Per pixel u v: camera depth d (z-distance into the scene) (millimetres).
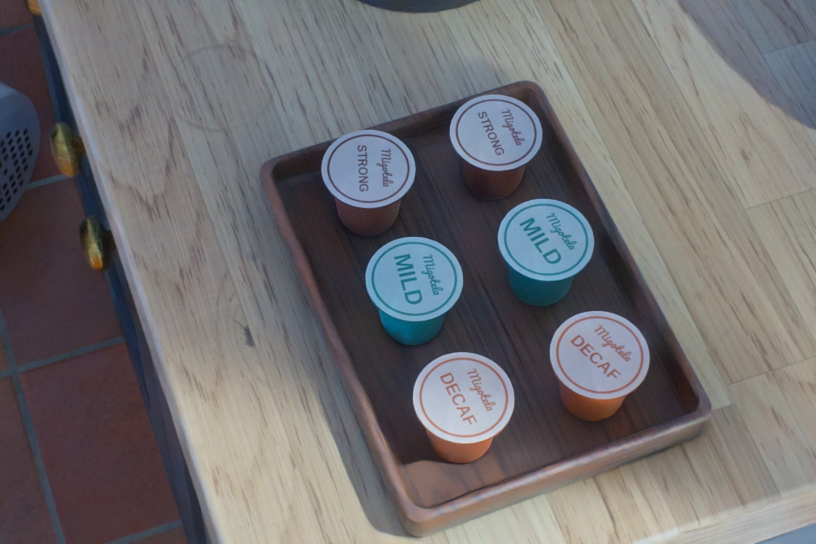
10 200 1783
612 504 683
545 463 685
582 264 696
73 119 1580
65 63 786
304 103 776
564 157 748
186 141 765
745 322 726
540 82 786
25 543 1636
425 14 804
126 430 1698
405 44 795
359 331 713
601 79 787
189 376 706
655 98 783
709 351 718
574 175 742
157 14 800
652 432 679
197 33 795
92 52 788
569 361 674
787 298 732
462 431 657
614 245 723
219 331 717
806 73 792
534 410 697
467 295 723
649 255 741
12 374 1725
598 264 732
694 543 692
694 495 686
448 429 658
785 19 807
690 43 799
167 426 1344
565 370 672
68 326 1754
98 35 793
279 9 803
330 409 701
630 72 790
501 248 699
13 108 1720
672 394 702
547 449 688
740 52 797
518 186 751
